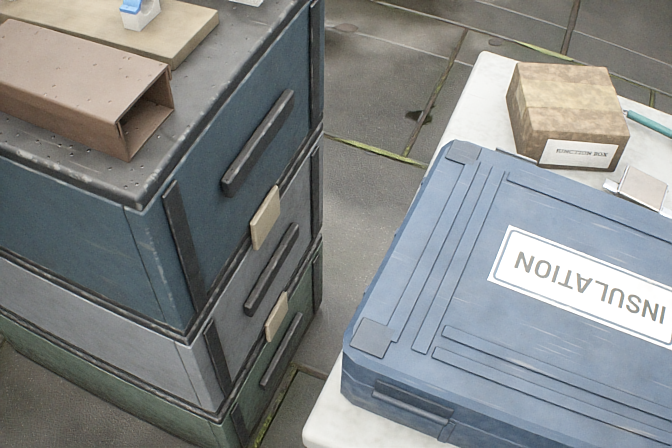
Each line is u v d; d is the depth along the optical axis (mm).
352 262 1520
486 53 821
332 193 1634
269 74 760
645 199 650
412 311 502
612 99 692
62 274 809
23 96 591
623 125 669
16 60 608
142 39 683
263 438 1271
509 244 539
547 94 691
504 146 727
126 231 635
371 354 479
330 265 1513
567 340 488
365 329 490
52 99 575
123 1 674
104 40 685
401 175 1673
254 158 768
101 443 1243
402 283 516
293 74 831
